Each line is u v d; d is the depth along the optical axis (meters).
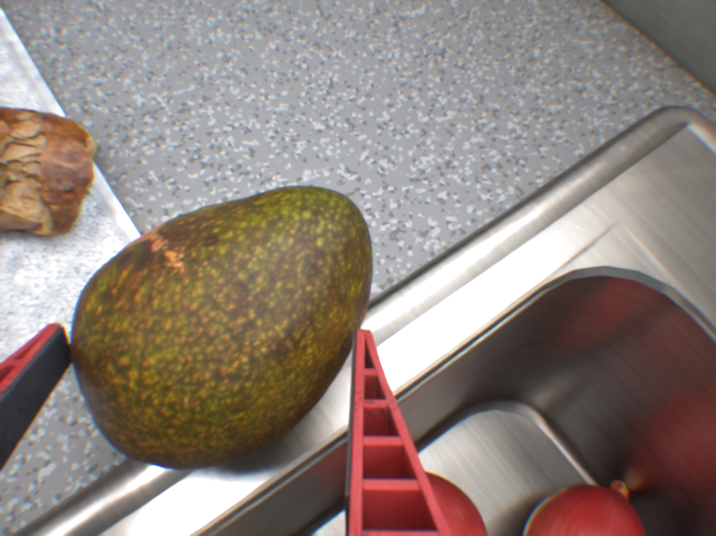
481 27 0.300
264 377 0.136
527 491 0.356
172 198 0.243
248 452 0.153
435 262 0.231
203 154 0.254
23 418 0.136
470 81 0.282
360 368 0.139
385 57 0.286
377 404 0.127
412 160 0.258
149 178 0.247
